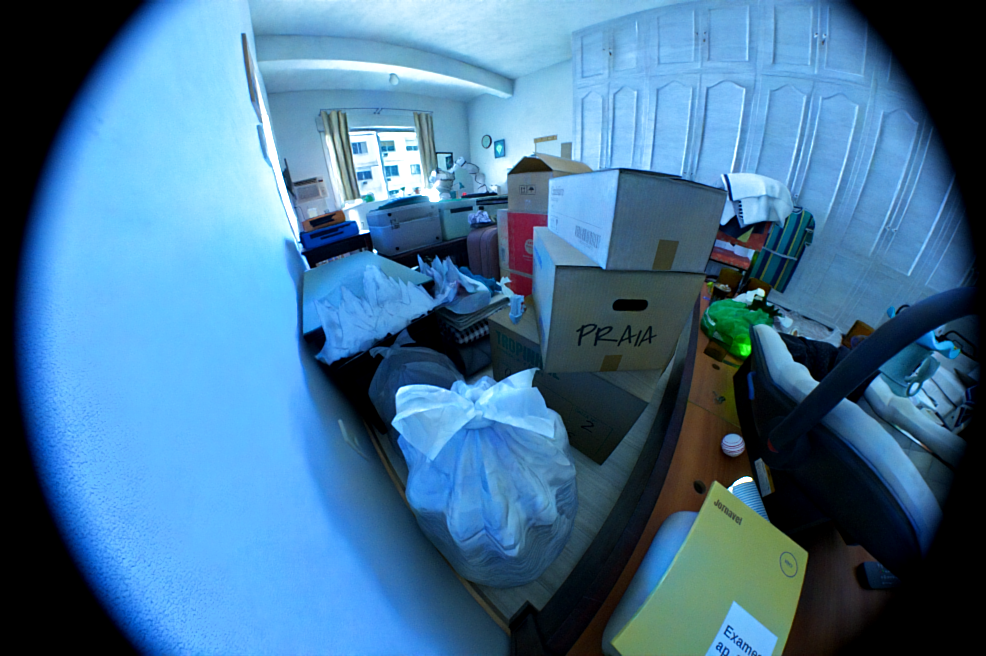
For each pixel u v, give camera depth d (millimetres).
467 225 1435
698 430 419
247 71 404
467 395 271
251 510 87
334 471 270
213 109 167
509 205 1073
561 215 533
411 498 259
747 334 548
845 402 120
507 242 1198
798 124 627
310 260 1119
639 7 826
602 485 597
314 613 66
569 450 404
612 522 370
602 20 1116
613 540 290
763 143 924
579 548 452
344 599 97
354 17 878
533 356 667
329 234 1143
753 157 1047
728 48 659
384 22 1053
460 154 4011
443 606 211
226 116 233
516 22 1287
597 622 173
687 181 249
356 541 185
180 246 106
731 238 1275
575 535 484
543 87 2425
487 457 236
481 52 1835
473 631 197
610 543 291
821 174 668
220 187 210
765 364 316
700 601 110
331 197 2788
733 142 1109
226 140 240
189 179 121
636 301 634
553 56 1908
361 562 160
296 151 2096
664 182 254
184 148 103
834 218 714
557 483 287
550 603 275
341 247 1243
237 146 313
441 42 1549
